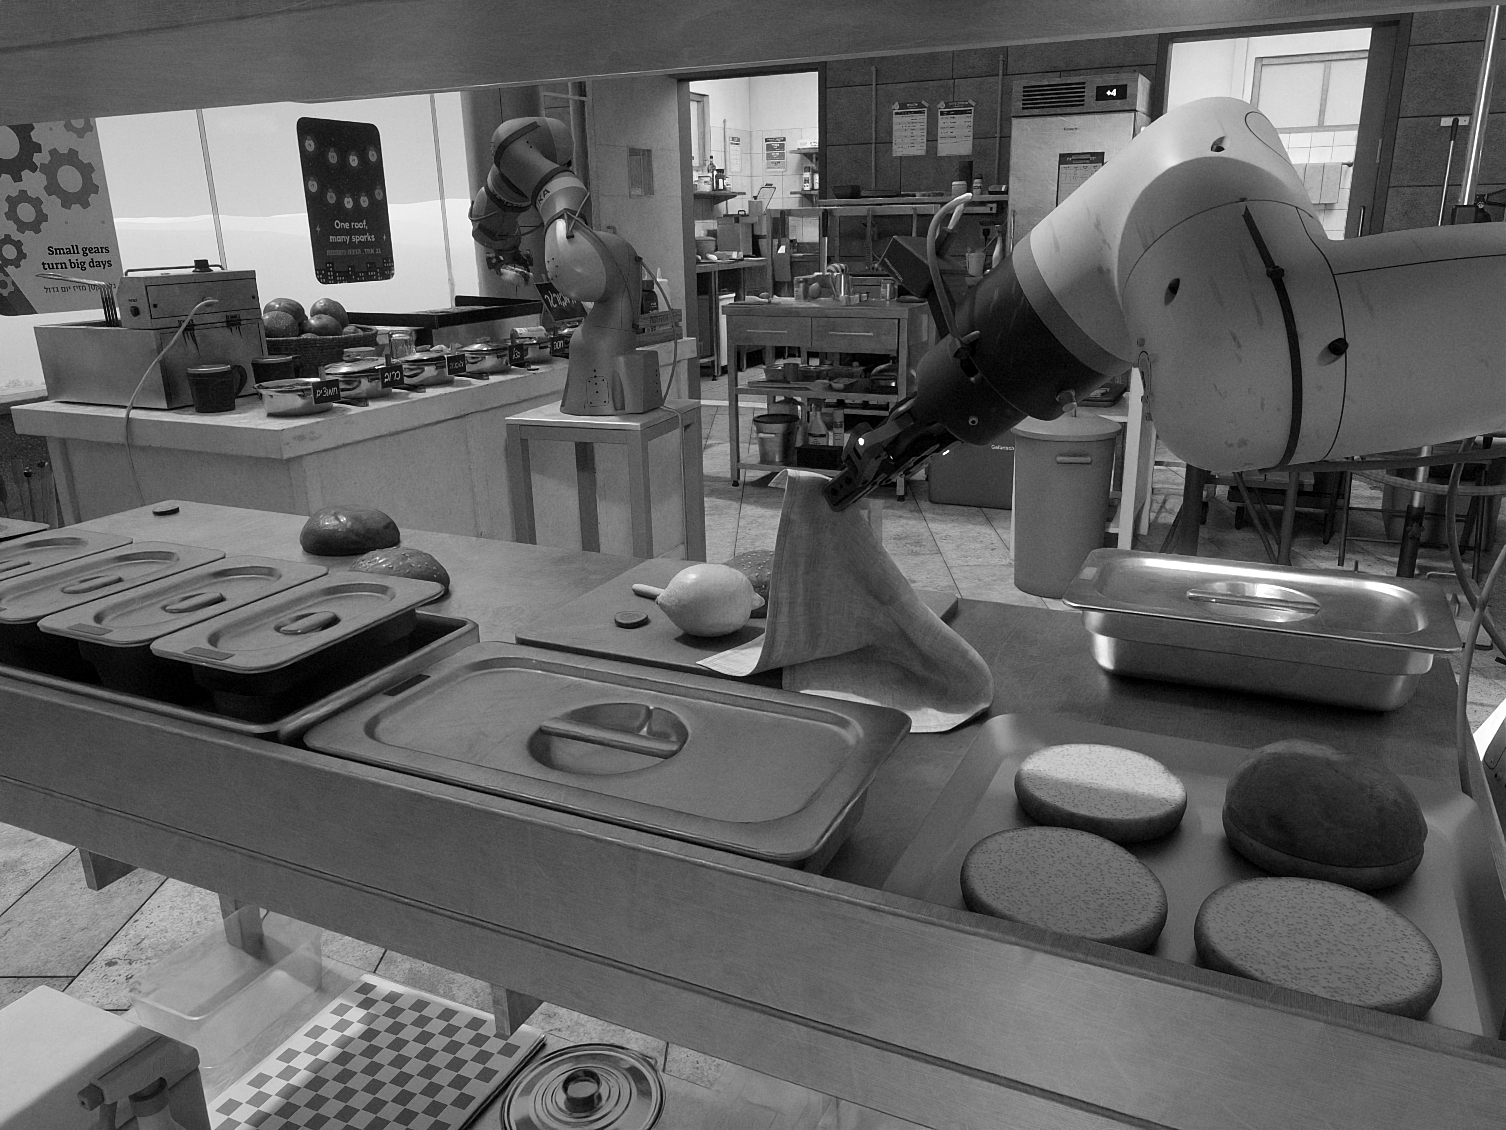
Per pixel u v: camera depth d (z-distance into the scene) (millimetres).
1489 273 488
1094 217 619
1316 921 537
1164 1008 429
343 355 3031
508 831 556
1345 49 8084
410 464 2798
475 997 1884
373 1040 1430
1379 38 5720
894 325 4807
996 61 6334
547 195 2821
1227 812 631
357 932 632
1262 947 519
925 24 528
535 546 1256
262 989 1547
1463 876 595
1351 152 8245
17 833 2429
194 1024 1482
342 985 1552
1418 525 3358
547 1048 1426
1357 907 547
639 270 2815
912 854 606
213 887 681
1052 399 682
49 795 732
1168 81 6118
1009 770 724
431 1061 1392
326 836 620
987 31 552
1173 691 844
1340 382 499
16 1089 1160
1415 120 5580
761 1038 523
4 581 844
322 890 635
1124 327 633
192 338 2686
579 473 3189
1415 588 857
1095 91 5573
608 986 557
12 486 3831
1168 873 609
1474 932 550
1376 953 514
